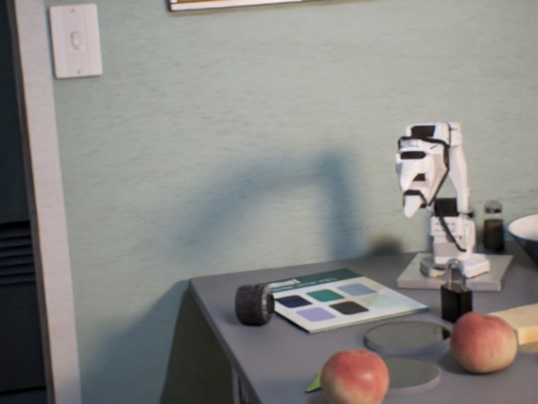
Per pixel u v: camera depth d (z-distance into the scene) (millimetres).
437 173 2023
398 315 1946
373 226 2317
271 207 2269
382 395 1566
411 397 1624
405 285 2083
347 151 2279
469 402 1598
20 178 3760
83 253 2212
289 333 1898
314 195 2282
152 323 2262
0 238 3800
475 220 2357
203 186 2235
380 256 2288
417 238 2339
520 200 2369
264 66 2218
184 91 2196
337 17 2230
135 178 2207
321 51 2235
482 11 2284
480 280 2052
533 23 2309
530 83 2329
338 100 2258
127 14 2152
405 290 2076
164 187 2220
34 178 2161
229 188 2246
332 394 1559
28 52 2120
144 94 2183
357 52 2249
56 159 2163
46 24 2127
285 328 1922
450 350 1786
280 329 1918
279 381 1706
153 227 2230
